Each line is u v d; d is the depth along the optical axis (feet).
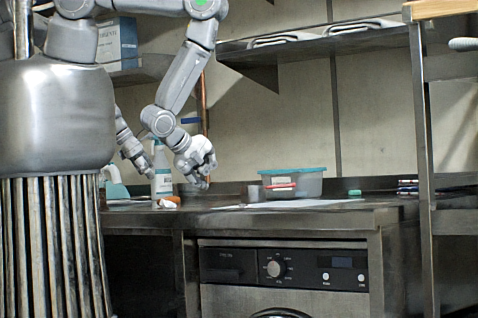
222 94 10.726
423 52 7.124
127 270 10.311
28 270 7.495
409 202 7.443
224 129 10.723
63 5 7.522
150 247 10.587
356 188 9.440
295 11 9.978
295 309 7.690
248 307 8.035
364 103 9.432
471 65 6.819
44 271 7.516
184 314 8.329
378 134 9.333
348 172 9.594
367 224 6.894
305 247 7.597
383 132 9.292
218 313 8.275
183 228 8.185
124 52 11.049
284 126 10.137
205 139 7.669
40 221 7.529
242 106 10.528
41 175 7.447
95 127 7.731
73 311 7.600
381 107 9.297
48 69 7.423
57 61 7.539
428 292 7.119
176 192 11.170
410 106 9.072
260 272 7.913
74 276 7.734
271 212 7.512
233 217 7.783
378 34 8.117
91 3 7.488
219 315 8.268
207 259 8.323
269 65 10.047
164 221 8.339
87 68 7.609
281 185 9.204
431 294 7.102
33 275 7.406
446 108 8.805
